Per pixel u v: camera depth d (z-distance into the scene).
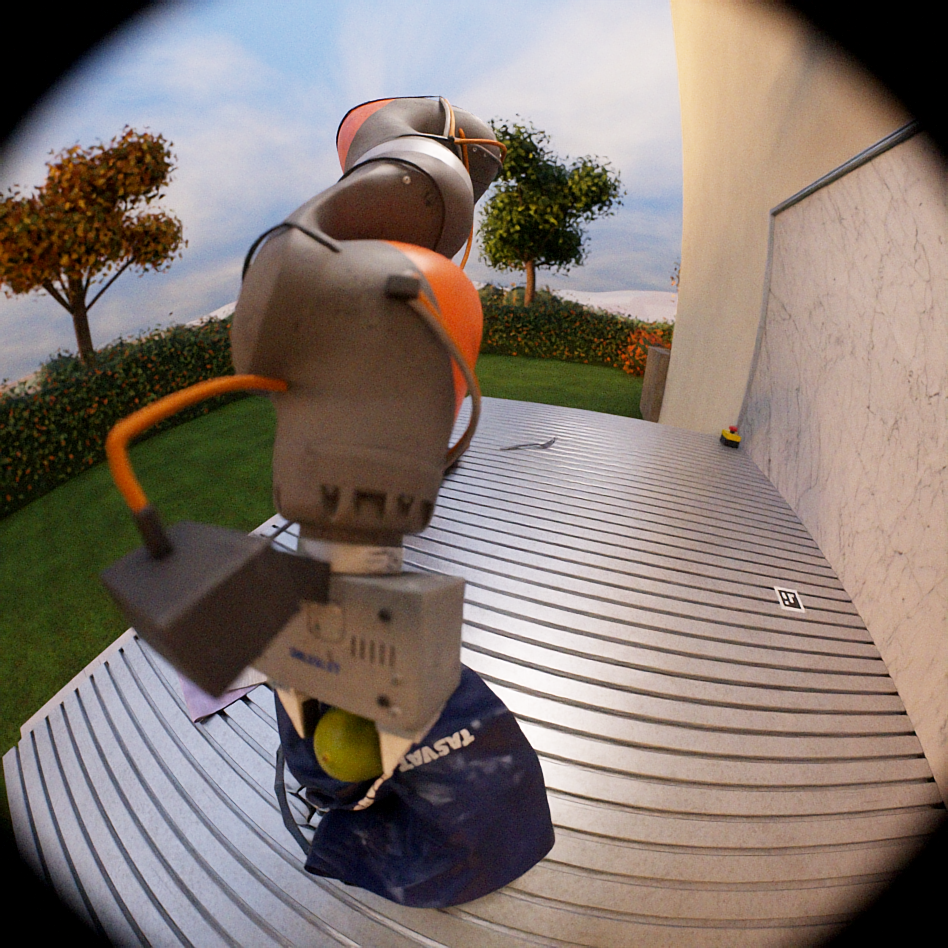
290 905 0.120
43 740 0.139
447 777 0.188
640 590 0.491
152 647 0.069
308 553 0.152
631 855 0.167
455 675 0.172
